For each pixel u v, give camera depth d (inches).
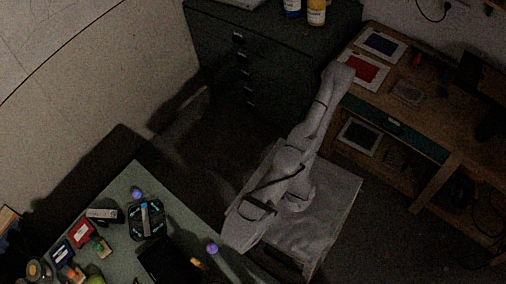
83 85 62.99
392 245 65.62
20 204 61.24
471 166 45.88
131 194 42.24
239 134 87.77
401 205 70.58
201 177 81.78
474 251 60.26
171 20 73.46
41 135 59.36
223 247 36.85
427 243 64.19
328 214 39.02
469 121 46.79
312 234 37.87
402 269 62.06
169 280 33.92
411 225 67.39
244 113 91.60
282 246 37.52
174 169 84.06
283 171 29.00
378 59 56.96
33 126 56.54
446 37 53.10
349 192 40.26
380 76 53.96
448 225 65.45
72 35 54.00
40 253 65.95
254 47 65.17
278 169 29.09
